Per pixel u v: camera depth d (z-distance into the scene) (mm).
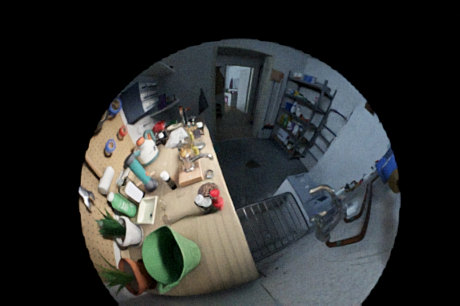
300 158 1838
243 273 240
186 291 189
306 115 1176
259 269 343
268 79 754
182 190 338
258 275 239
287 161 1774
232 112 2903
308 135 1395
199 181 356
